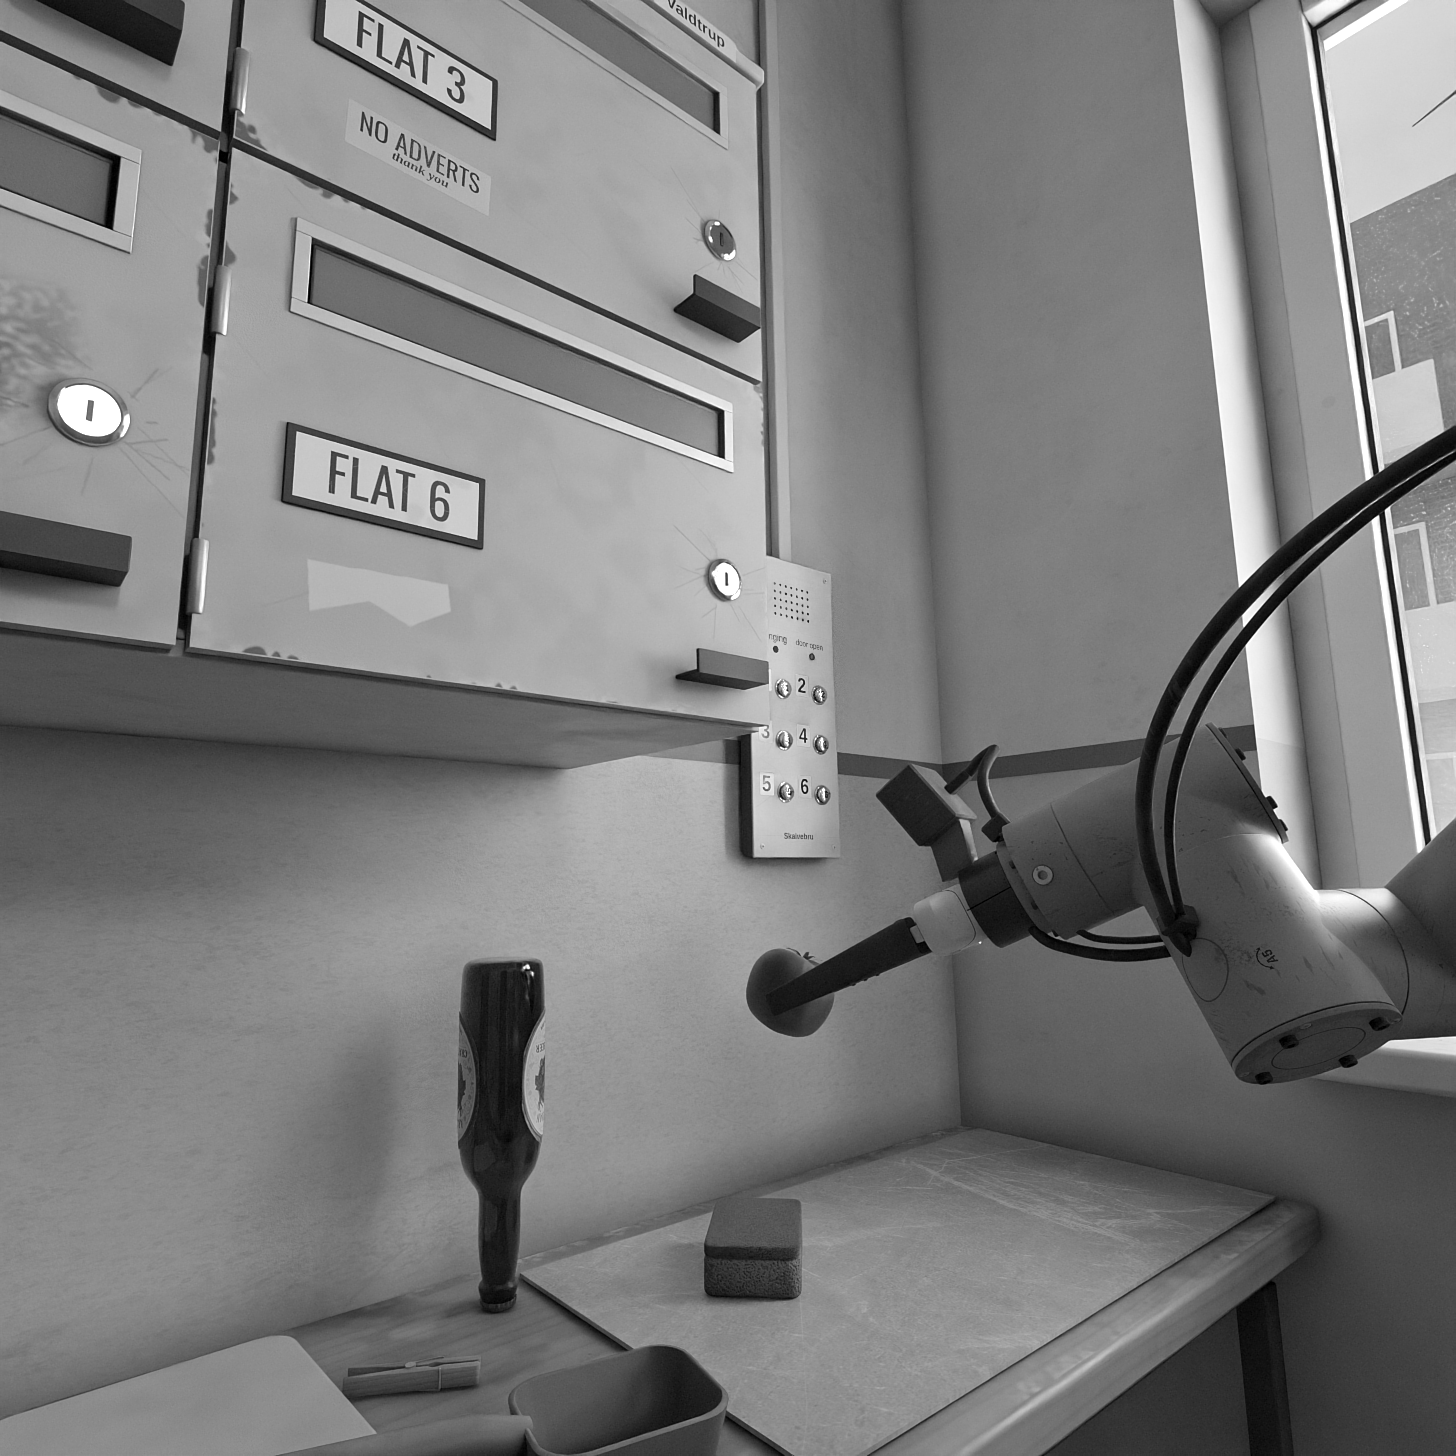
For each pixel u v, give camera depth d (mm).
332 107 439
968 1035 1038
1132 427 957
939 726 1109
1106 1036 916
